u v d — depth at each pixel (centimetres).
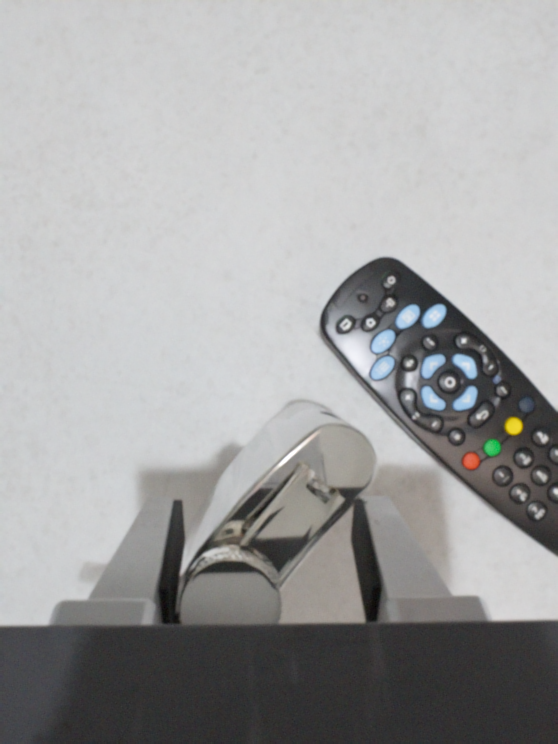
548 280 32.9
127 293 33.5
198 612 12.8
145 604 11.2
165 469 32.8
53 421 33.2
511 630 9.1
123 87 34.3
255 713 8.0
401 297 30.1
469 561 32.1
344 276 33.2
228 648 8.8
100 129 34.2
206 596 12.9
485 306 32.9
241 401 33.0
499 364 29.9
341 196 33.5
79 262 33.7
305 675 8.5
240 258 33.5
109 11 34.6
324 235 33.4
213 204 33.7
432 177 33.4
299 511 14.0
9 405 33.3
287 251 33.4
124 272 33.6
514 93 33.6
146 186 33.9
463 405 29.7
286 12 34.3
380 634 9.1
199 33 34.3
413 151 33.5
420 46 33.9
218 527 14.6
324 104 33.9
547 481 29.9
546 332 32.7
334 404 32.8
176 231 33.7
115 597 11.7
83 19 34.6
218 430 32.9
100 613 11.0
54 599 32.6
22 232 33.9
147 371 33.2
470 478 29.8
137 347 33.3
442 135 33.6
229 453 32.8
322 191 33.6
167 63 34.3
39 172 34.1
